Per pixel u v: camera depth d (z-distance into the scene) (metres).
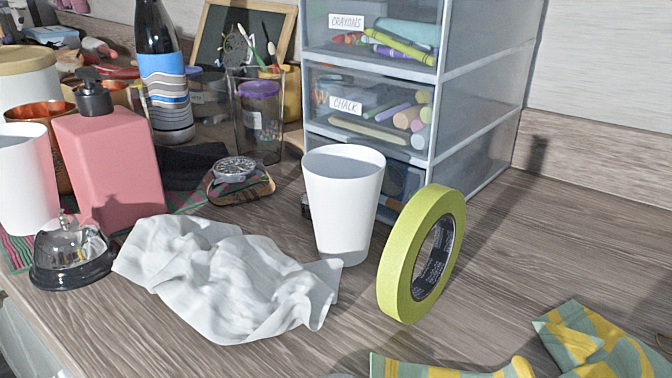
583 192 0.619
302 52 0.532
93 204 0.502
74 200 0.596
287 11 0.896
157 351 0.377
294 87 0.840
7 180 0.482
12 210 0.502
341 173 0.493
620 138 0.587
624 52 0.568
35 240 0.441
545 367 0.363
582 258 0.488
